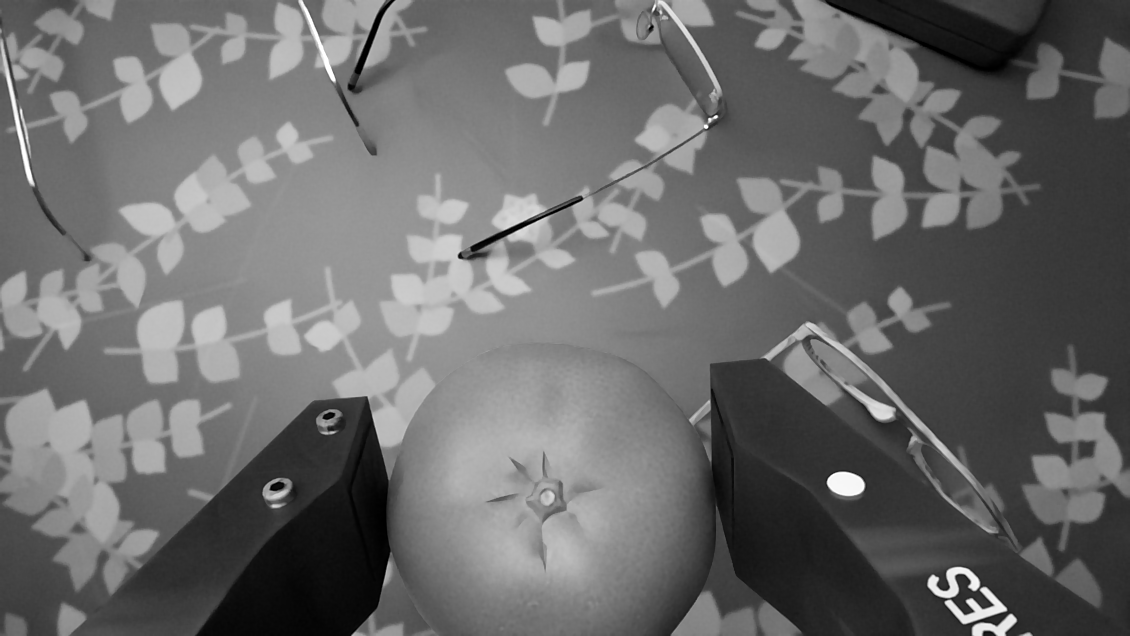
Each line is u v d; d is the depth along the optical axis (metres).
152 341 0.382
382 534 0.132
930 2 0.355
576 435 0.120
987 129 0.381
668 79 0.391
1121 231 0.371
